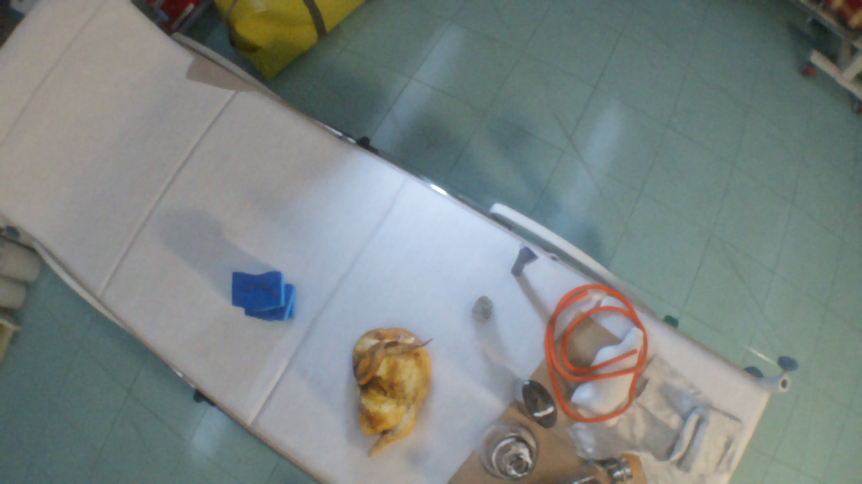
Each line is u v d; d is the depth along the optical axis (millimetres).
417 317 996
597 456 884
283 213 1065
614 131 1722
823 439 1370
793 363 924
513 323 984
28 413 1527
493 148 1723
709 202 1637
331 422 947
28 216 979
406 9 1903
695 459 847
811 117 1713
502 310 992
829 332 1477
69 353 1592
